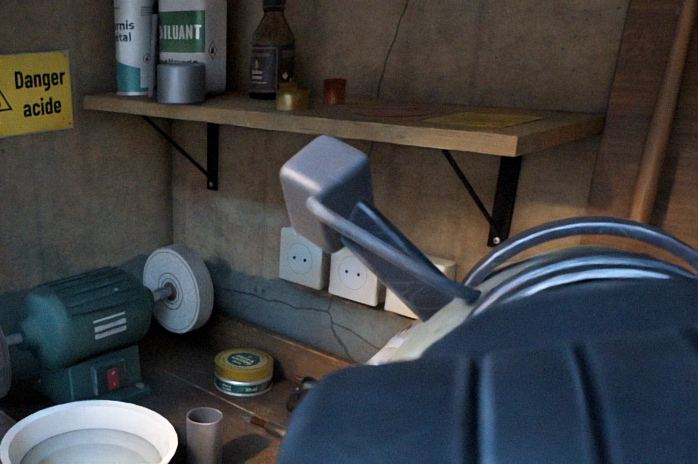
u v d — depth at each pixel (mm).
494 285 186
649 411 67
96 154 1310
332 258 1146
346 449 78
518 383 77
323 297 1226
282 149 1205
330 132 888
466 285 197
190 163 1381
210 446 1011
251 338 1349
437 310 203
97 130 1297
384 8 1004
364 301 1123
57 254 1325
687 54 730
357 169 195
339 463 77
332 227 187
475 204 983
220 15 1123
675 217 798
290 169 200
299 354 1269
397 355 208
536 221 928
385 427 79
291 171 200
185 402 1248
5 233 1249
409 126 808
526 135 733
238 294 1380
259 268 1320
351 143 1103
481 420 76
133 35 1179
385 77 1031
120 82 1219
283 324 1313
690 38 722
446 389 81
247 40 1198
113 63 1275
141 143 1362
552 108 878
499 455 70
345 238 206
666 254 814
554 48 858
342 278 1142
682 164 780
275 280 1298
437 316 200
